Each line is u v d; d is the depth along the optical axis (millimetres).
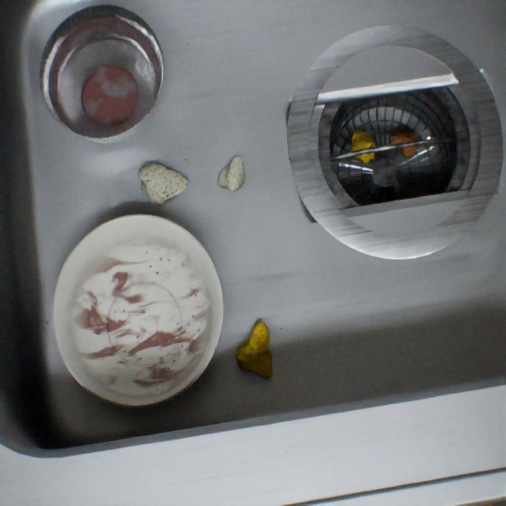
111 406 966
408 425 761
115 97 1022
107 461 758
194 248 939
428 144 1130
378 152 1104
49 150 1014
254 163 1011
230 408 964
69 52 1007
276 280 988
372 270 989
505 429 759
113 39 1014
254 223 999
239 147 1014
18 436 836
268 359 968
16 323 952
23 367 949
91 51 1017
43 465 757
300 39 1035
